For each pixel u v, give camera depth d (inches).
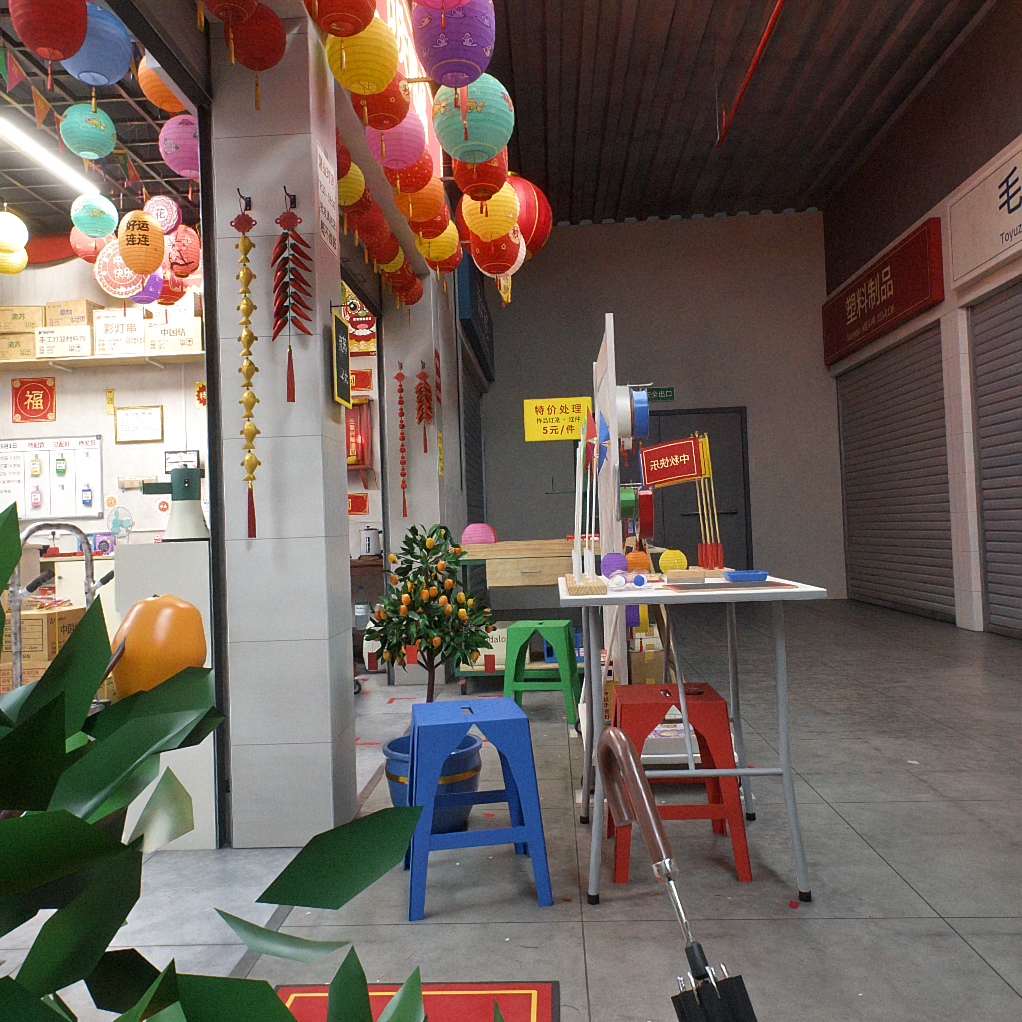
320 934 77.66
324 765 99.49
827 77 269.26
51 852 6.34
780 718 81.36
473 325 277.65
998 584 250.11
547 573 186.12
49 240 258.89
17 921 8.72
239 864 95.05
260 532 100.63
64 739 6.30
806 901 80.58
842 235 356.26
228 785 103.31
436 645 101.55
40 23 87.01
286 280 101.31
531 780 82.81
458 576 235.59
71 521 259.39
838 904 79.86
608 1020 62.56
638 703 88.06
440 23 93.78
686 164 324.97
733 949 72.18
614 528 114.70
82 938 9.15
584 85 264.06
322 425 100.86
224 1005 7.97
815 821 101.69
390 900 84.19
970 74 247.81
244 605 100.48
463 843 81.19
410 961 72.16
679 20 235.59
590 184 345.29
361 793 118.96
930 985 65.81
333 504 104.50
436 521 202.54
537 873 81.87
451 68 95.85
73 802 7.64
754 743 137.88
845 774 119.72
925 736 138.63
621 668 114.12
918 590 304.44
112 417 259.67
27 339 250.67
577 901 82.37
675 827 101.28
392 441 203.59
